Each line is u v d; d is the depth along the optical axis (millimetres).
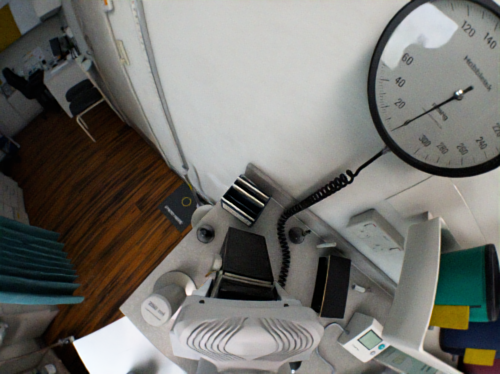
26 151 1153
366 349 248
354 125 185
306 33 139
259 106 276
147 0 198
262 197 376
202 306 77
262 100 261
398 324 78
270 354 62
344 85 158
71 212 1051
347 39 117
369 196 243
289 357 63
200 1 166
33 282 345
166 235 1166
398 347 70
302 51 159
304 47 154
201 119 445
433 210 157
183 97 419
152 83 438
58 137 1362
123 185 1277
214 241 386
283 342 64
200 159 701
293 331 64
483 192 81
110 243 1039
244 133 364
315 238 428
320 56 151
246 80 249
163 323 194
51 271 519
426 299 70
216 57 246
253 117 307
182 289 308
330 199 322
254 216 387
